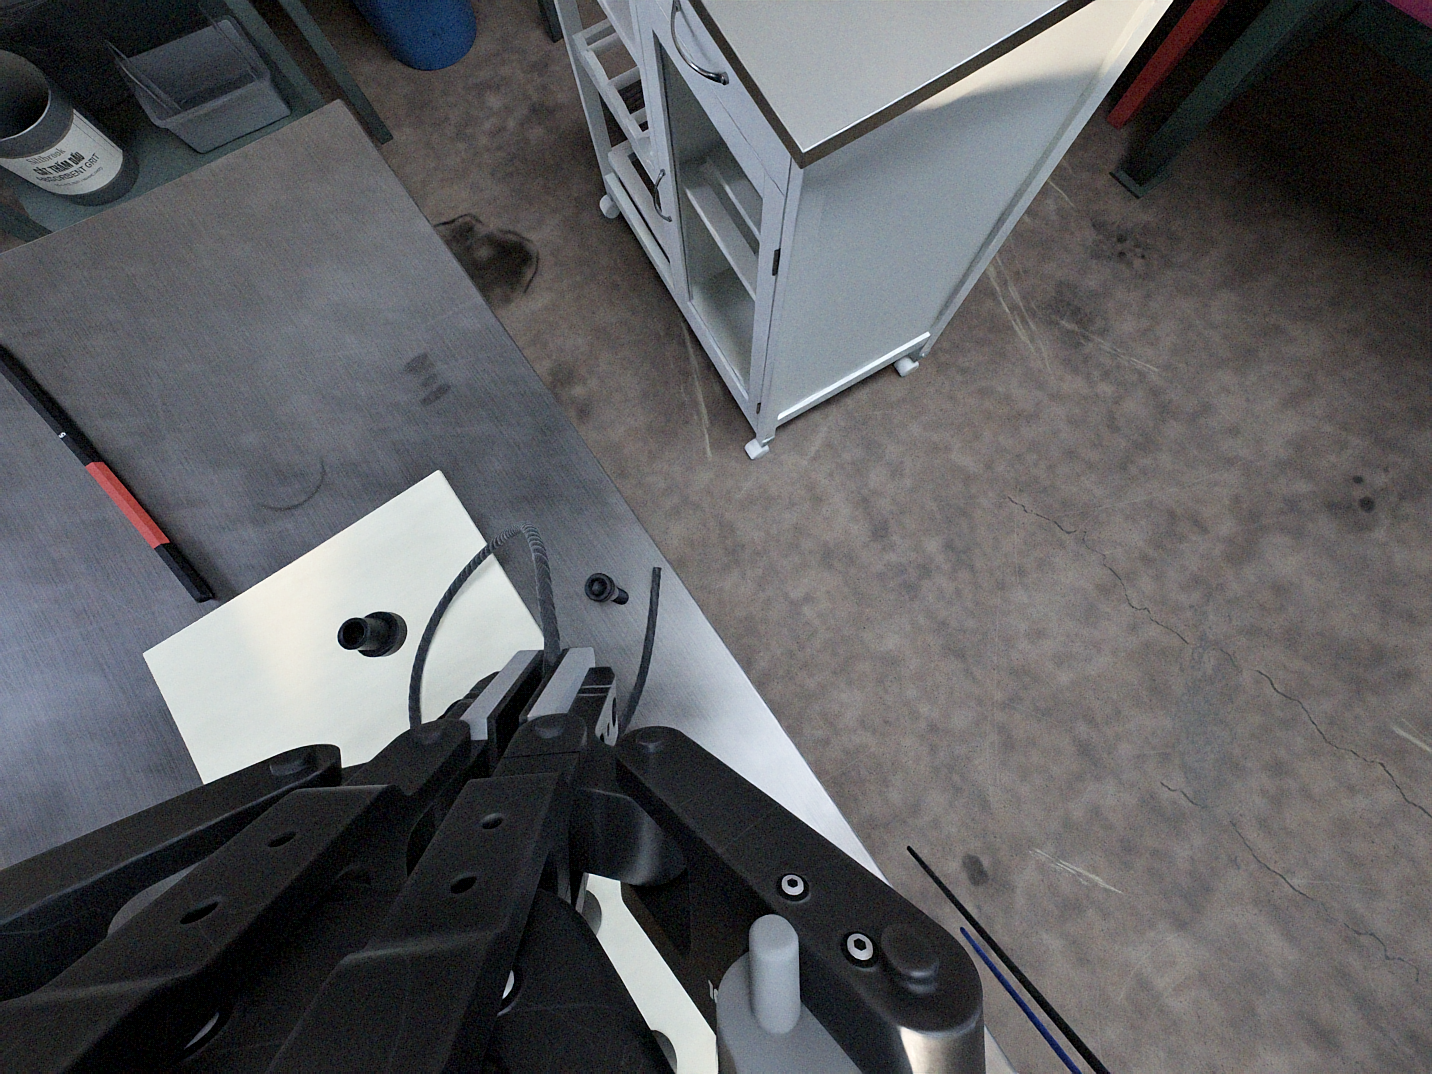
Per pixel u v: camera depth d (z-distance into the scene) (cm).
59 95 107.2
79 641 24.9
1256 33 97.6
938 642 102.6
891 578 105.4
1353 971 91.2
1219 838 94.8
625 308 120.1
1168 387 112.0
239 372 27.5
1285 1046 89.4
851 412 113.1
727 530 108.5
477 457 26.2
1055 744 98.3
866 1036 5.4
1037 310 116.7
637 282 121.4
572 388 116.4
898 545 106.8
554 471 25.9
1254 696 99.3
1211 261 117.5
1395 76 124.4
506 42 136.4
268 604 24.7
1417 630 101.1
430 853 6.5
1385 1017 90.1
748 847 7.1
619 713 23.4
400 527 25.2
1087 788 96.7
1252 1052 89.2
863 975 5.5
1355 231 117.6
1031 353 114.6
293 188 29.7
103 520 26.1
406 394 27.0
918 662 101.9
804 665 102.4
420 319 27.9
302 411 27.0
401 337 27.7
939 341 115.9
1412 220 117.5
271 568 25.3
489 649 23.9
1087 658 101.2
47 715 24.3
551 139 130.3
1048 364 113.9
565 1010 5.4
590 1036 5.2
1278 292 115.4
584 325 119.6
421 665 23.4
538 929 6.2
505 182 128.1
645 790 8.4
